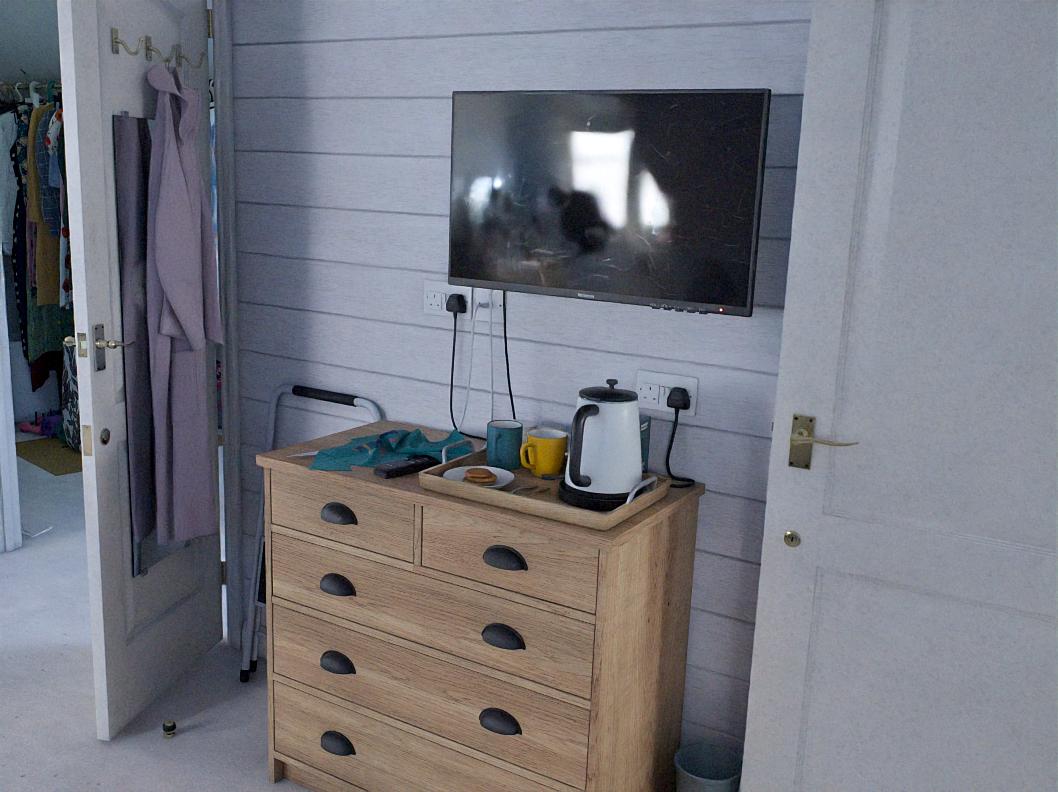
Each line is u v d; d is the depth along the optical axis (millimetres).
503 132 2238
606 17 2221
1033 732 1839
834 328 1894
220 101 2843
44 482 4705
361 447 2374
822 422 1933
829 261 1878
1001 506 1803
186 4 2709
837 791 2044
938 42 1731
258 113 2793
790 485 1984
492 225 2292
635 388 2327
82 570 3723
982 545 1828
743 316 2022
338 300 2750
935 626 1893
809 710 2049
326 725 2361
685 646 2316
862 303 1868
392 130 2567
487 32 2381
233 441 3027
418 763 2228
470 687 2116
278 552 2353
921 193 1783
